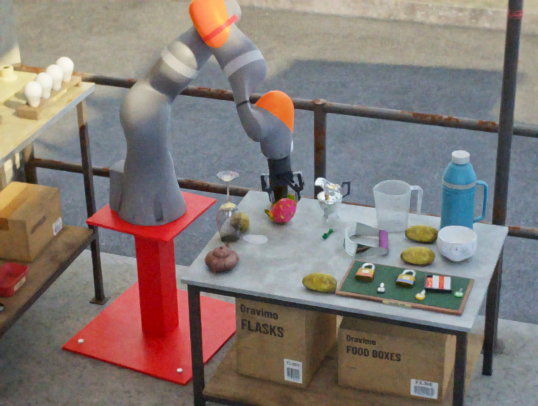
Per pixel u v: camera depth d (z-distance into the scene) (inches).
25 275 166.06
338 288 144.81
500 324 178.10
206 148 232.78
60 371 169.96
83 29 292.23
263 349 155.67
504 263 193.36
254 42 282.52
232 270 149.82
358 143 233.46
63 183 220.92
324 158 172.56
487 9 284.48
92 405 163.03
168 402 163.25
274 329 153.55
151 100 159.46
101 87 260.35
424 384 152.34
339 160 227.11
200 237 202.55
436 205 210.83
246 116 152.53
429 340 149.74
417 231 154.45
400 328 152.15
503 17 284.04
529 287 186.98
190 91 174.72
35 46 282.67
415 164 225.02
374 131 238.13
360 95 253.95
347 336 152.55
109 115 247.30
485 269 148.91
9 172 188.64
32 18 299.69
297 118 244.29
